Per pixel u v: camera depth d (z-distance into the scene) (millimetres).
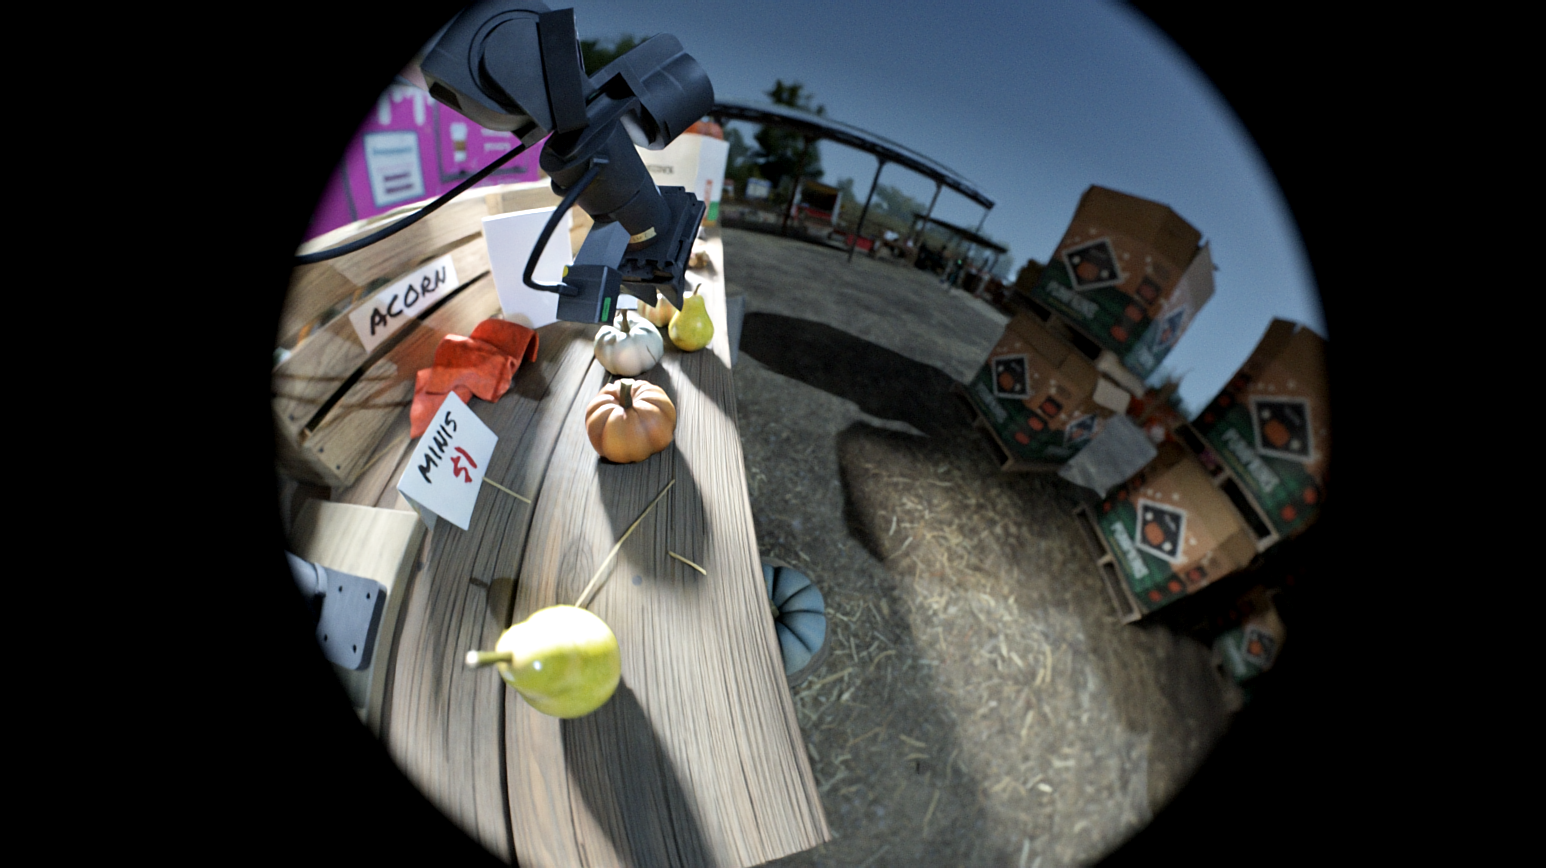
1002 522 1520
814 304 3323
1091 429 1710
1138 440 4709
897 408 2111
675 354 393
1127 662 836
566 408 268
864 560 1159
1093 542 1557
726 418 328
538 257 96
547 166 94
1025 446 1841
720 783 94
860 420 1876
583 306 156
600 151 99
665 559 198
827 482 1429
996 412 2022
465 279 255
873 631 932
